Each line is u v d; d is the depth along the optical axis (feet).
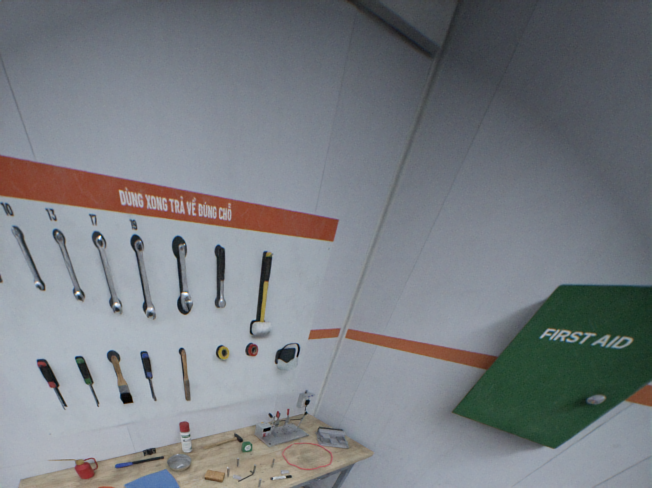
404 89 2.854
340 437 5.108
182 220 2.685
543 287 2.641
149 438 4.519
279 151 2.715
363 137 2.979
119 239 2.558
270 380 4.861
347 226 3.602
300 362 4.909
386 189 3.506
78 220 2.344
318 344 4.886
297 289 3.839
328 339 4.919
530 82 2.358
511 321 2.915
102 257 2.517
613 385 2.216
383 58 2.603
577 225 2.361
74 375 3.211
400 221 3.582
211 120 2.347
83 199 2.273
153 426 4.383
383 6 2.300
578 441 2.739
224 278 3.143
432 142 3.057
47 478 3.914
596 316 2.190
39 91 1.866
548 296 2.630
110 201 2.357
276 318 4.009
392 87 2.793
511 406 2.837
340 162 3.041
